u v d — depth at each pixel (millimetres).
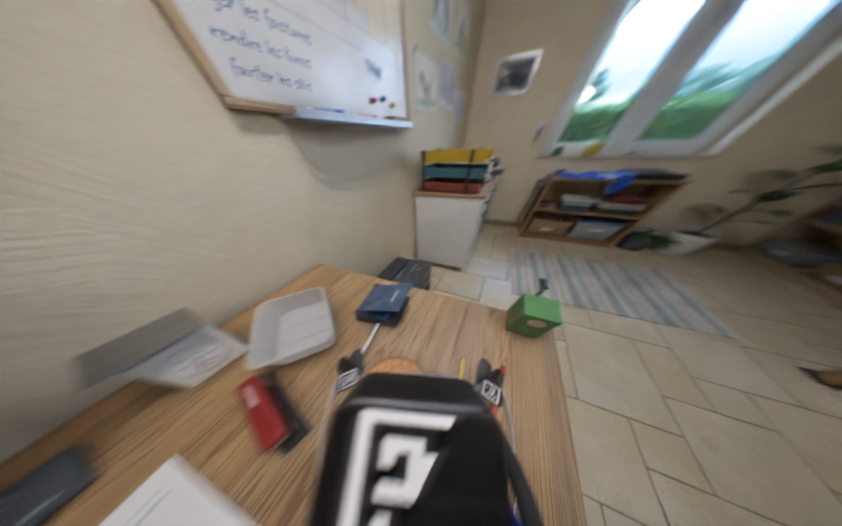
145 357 243
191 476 224
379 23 532
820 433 675
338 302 463
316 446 244
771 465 614
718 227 1631
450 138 1422
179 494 212
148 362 262
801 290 1274
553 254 1751
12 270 218
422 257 1561
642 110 1367
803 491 568
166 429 263
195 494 212
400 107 742
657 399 775
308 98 431
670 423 710
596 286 1360
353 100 540
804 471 602
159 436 256
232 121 340
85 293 266
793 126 1132
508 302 1255
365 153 669
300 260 573
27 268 225
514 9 1166
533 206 1866
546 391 289
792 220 1438
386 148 767
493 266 1614
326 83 456
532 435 247
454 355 341
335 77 471
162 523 196
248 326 409
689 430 692
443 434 50
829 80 992
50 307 246
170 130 284
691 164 1402
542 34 1199
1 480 226
